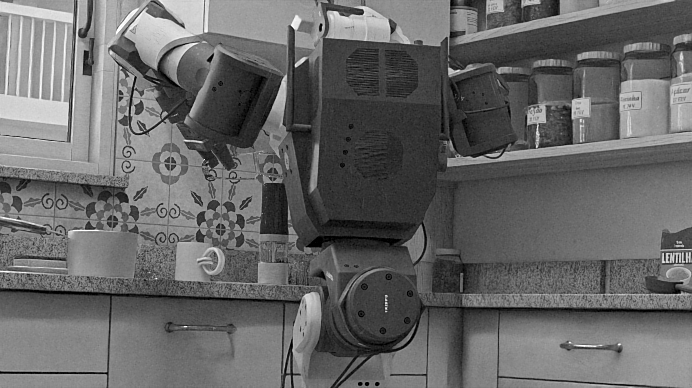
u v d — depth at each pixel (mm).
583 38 3542
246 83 2415
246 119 2450
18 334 2630
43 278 2623
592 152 3277
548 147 3383
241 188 3631
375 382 2483
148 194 3469
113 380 2742
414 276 2296
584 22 3357
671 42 3441
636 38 3521
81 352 2704
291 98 2370
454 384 3285
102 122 3411
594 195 3602
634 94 3209
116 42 2591
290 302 3023
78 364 2699
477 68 2506
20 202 3267
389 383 3145
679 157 3322
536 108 3451
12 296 2627
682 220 3372
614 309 2935
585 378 2968
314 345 2396
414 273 2300
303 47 3364
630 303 2834
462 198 3996
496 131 2506
